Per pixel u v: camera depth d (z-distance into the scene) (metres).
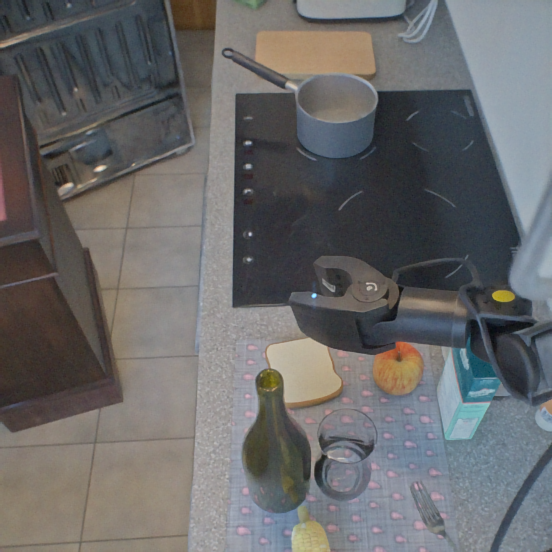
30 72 1.955
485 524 0.813
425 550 0.790
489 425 0.894
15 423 1.813
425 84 1.351
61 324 1.556
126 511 1.728
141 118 2.323
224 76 1.344
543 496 0.837
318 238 1.080
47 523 1.703
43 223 1.432
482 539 0.802
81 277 1.849
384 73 1.369
